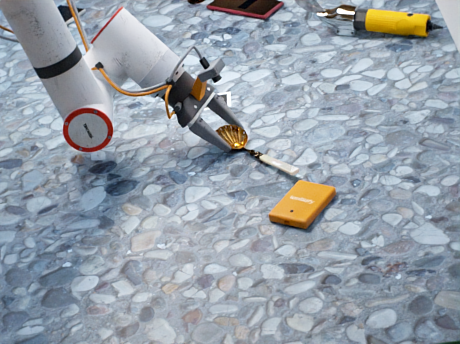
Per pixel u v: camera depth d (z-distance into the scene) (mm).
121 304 1806
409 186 1946
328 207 1931
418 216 1877
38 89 2402
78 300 1830
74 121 1993
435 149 2021
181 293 1806
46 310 1821
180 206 1994
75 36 2573
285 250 1855
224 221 1941
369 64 2289
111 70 2071
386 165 2004
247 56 2388
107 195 2053
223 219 1946
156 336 1735
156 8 2628
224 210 1966
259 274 1816
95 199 2049
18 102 2370
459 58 2257
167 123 2221
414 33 2330
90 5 2689
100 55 2069
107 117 1994
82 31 2158
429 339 1647
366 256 1814
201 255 1876
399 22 2333
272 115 2189
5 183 2133
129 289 1833
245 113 2209
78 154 2177
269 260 1840
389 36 2367
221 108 2131
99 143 2017
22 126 2290
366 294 1743
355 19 2365
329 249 1841
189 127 2071
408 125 2094
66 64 1951
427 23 2321
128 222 1979
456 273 1752
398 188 1945
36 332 1783
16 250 1961
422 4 2457
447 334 1651
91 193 2066
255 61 2366
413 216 1879
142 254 1901
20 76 2459
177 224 1954
